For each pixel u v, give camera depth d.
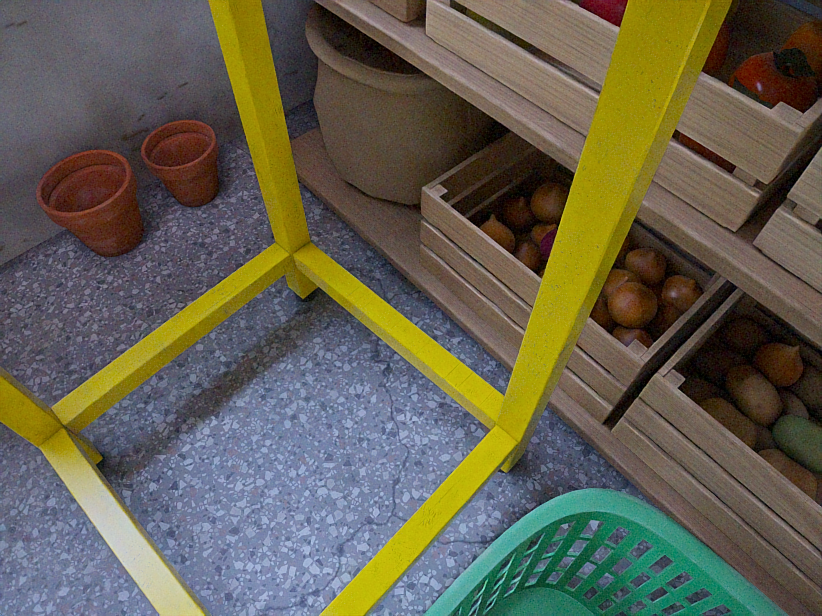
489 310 0.841
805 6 0.595
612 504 0.547
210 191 1.083
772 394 0.715
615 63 0.303
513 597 0.722
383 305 0.808
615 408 0.769
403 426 0.856
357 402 0.877
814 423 0.702
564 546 0.614
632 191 0.353
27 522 0.773
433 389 0.890
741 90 0.450
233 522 0.778
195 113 1.103
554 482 0.810
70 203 0.997
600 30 0.445
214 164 1.052
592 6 0.560
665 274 0.918
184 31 0.982
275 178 0.737
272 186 0.746
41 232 1.036
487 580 0.538
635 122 0.317
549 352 0.527
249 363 0.913
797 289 0.430
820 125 0.415
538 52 0.587
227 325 0.952
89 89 0.934
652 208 0.477
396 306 0.974
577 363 0.741
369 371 0.906
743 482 0.617
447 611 0.496
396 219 0.988
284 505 0.792
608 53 0.452
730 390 0.730
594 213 0.382
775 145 0.390
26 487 0.800
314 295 0.975
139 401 0.876
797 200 0.400
